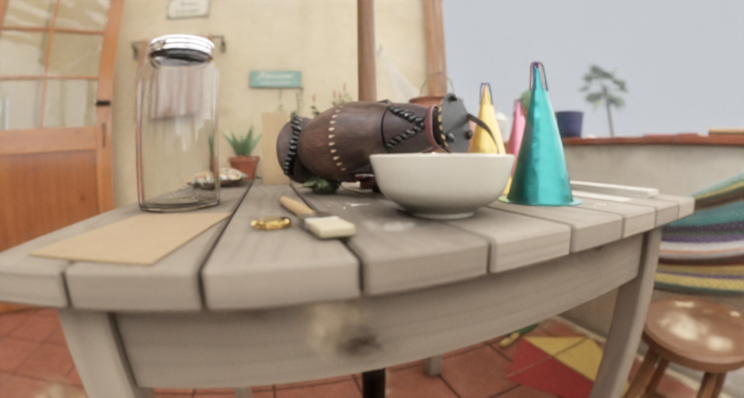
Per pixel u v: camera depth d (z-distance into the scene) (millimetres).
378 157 280
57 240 176
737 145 597
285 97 2060
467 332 274
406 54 2298
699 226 545
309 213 266
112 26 1458
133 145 1761
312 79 2105
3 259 116
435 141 365
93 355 162
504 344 1192
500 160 254
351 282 177
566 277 313
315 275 170
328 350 234
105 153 1541
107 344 166
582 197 405
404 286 187
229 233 232
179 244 188
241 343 212
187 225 248
